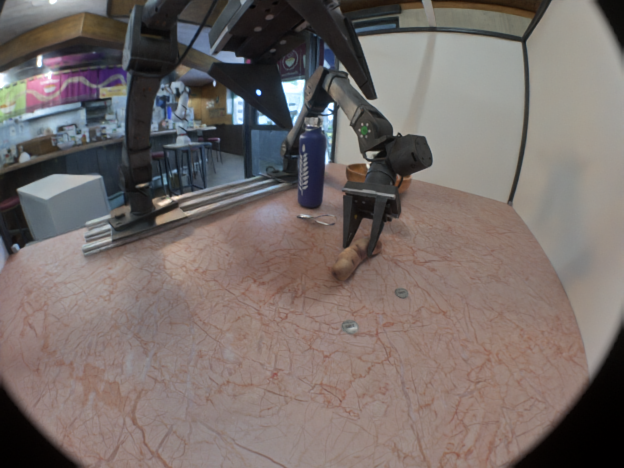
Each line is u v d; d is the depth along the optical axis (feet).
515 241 1.104
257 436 0.273
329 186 2.492
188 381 0.412
